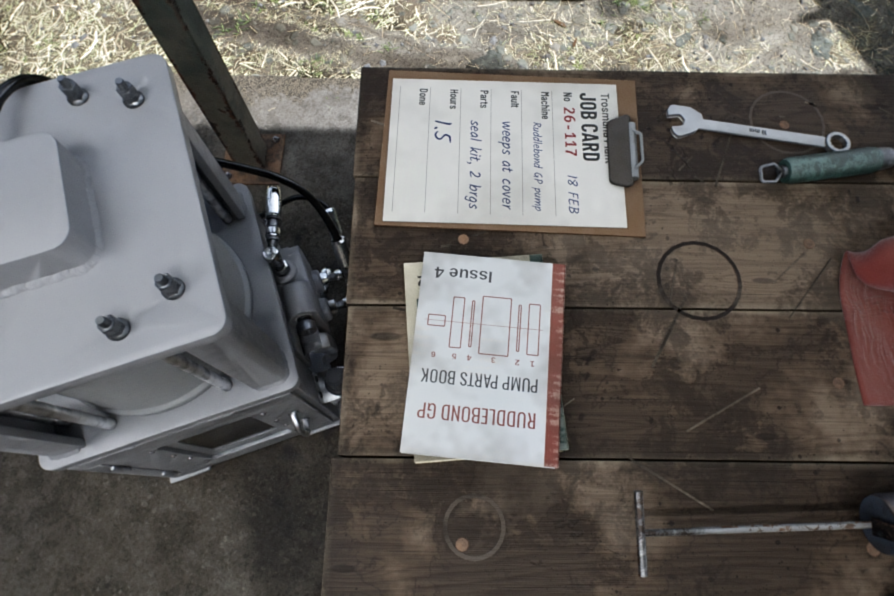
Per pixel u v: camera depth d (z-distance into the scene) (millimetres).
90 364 669
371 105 772
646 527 603
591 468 622
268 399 1032
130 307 691
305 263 1209
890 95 784
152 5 1141
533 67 1854
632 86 780
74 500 1415
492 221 711
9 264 650
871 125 768
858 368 658
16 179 680
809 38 1904
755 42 1896
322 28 1901
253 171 1086
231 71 1842
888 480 621
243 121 1528
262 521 1403
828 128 766
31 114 778
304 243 1643
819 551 597
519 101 769
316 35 1892
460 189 725
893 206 729
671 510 609
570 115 763
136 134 770
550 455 589
